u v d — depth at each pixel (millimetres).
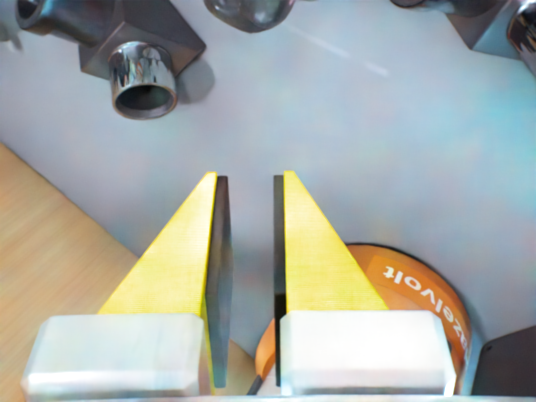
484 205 342
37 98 426
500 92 311
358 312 92
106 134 418
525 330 366
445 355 88
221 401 76
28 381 86
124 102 349
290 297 101
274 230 115
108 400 78
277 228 116
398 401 76
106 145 423
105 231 465
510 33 263
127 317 92
